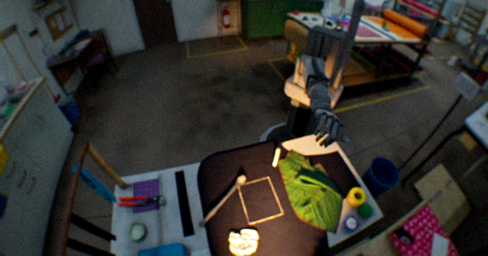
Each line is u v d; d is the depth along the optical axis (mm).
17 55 1530
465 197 1227
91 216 1394
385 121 2191
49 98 1656
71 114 2219
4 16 1238
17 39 1509
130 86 2875
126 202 815
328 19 2432
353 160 1807
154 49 3873
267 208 807
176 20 3722
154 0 3317
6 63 1351
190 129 2184
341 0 4208
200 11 3734
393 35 2185
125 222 743
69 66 2686
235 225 755
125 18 3349
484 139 738
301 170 935
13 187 959
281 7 3514
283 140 1725
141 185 885
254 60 3324
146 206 806
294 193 851
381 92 2651
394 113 2296
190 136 2109
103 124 2262
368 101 2490
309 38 1151
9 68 1403
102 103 2588
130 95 2698
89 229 518
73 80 2871
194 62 3331
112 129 2196
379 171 1503
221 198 848
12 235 789
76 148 1962
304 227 732
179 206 816
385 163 1429
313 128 1538
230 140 2060
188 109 2432
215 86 2777
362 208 731
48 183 1407
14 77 1488
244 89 2708
